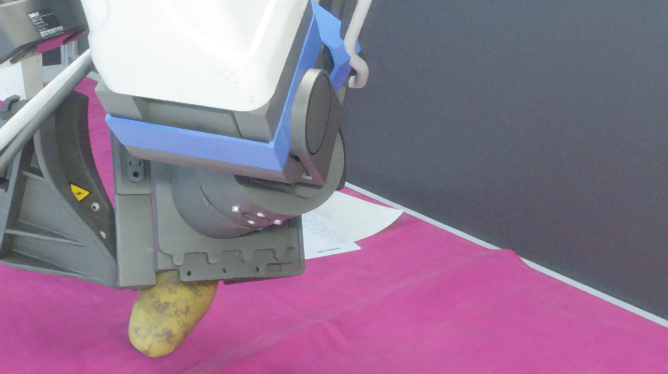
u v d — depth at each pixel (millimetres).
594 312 700
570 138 730
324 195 404
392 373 597
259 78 292
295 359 602
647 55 666
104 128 1058
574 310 700
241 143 314
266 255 502
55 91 353
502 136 781
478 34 778
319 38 347
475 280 732
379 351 623
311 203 401
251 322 649
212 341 620
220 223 445
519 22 744
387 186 900
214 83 292
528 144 762
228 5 271
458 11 789
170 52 283
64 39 541
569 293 728
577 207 738
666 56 655
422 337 645
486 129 792
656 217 687
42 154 513
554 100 734
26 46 473
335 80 393
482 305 698
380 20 861
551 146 745
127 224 490
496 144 787
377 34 868
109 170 925
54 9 519
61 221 543
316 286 710
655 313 704
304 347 613
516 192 782
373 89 887
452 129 821
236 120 307
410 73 846
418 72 838
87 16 284
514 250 796
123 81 305
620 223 711
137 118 324
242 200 396
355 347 626
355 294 701
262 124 304
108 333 621
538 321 679
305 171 369
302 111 325
